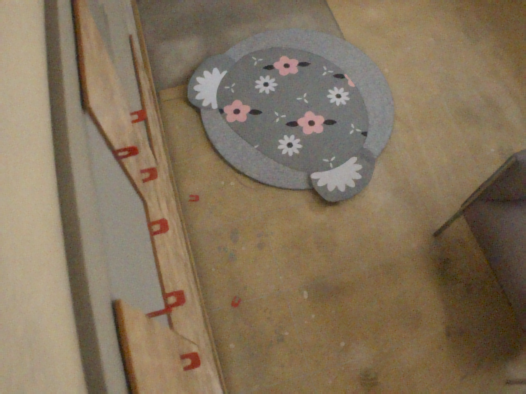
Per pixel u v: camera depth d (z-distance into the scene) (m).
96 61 0.701
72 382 0.368
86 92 0.590
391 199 1.968
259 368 1.709
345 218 1.938
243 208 1.959
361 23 2.352
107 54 0.835
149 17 2.395
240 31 2.345
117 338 0.473
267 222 1.934
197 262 1.871
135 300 0.590
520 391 1.650
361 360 1.714
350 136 2.066
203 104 2.136
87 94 0.589
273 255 1.880
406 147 2.065
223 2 2.429
